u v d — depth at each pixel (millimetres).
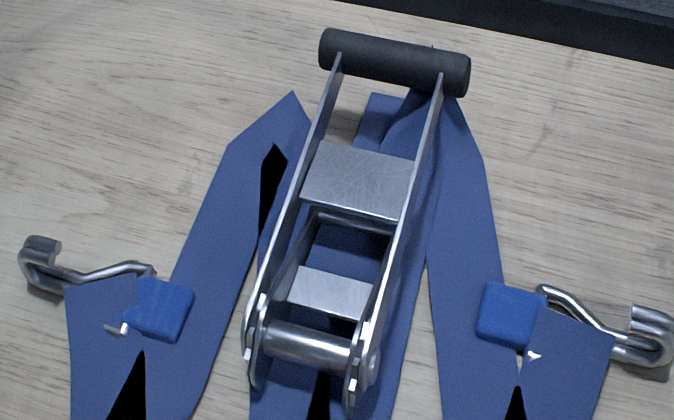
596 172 447
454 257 419
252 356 369
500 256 421
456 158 450
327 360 368
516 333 387
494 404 374
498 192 444
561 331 383
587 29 1745
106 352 400
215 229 437
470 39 509
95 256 436
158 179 462
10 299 424
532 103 477
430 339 398
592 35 1750
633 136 459
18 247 442
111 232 444
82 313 406
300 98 489
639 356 379
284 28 524
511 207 438
